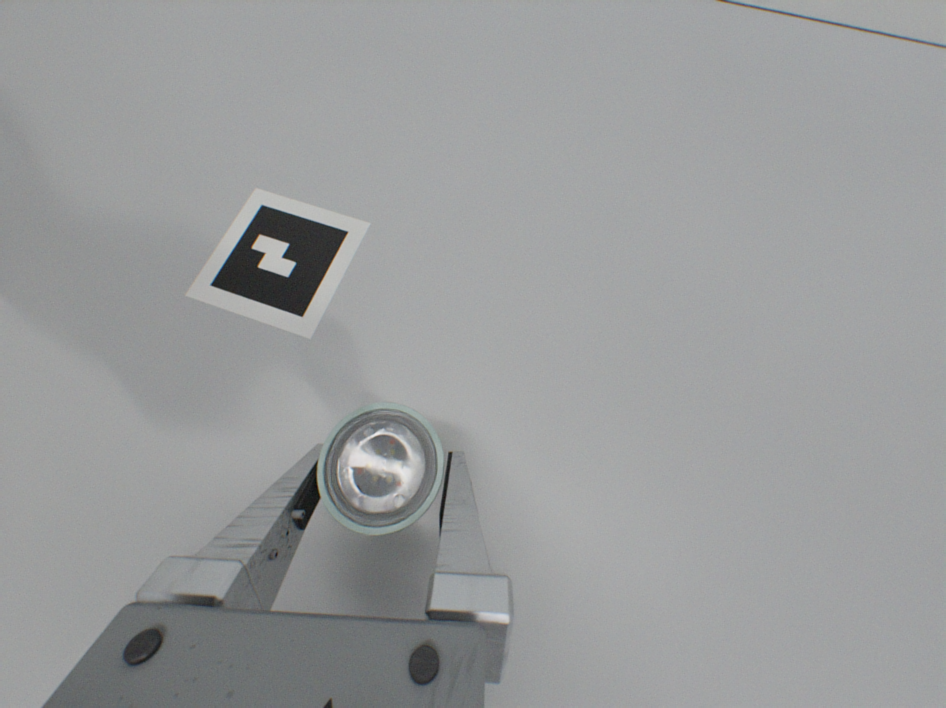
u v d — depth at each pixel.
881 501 0.200
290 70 0.298
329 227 0.251
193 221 0.252
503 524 0.195
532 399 0.216
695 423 0.212
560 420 0.212
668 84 0.298
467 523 0.122
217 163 0.267
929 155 0.278
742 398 0.217
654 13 0.325
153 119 0.280
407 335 0.227
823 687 0.174
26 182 0.260
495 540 0.192
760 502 0.199
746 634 0.180
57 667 0.173
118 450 0.204
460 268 0.242
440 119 0.283
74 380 0.216
